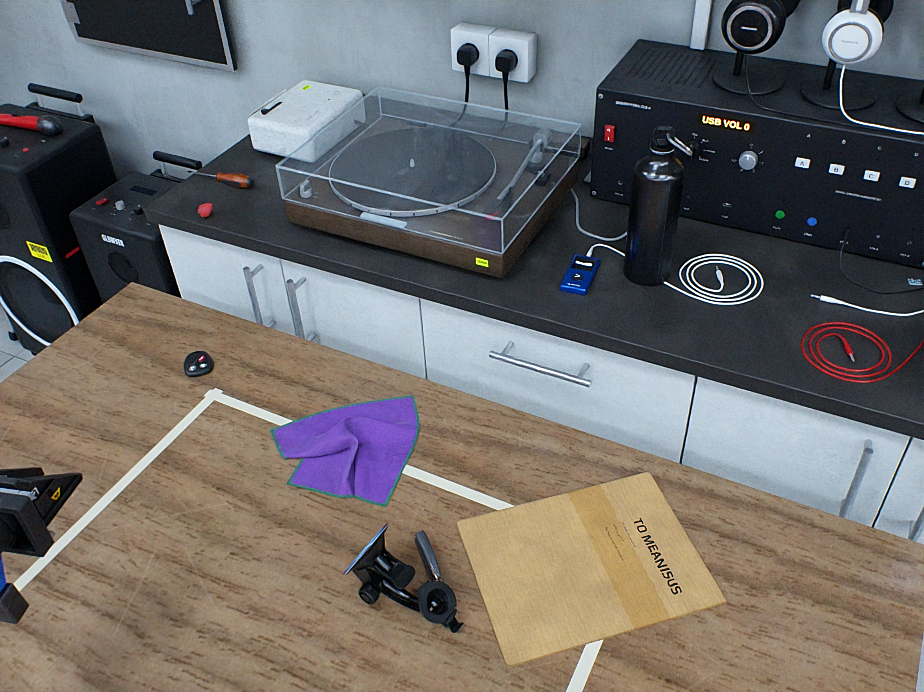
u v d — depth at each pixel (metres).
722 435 1.307
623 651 1.006
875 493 1.242
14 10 2.271
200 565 1.118
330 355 1.420
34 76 2.398
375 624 1.045
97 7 2.081
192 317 1.510
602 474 1.209
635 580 1.073
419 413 1.312
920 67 1.386
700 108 1.358
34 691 0.995
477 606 1.058
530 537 1.127
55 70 2.342
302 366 1.402
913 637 1.007
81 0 2.091
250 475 1.231
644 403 1.340
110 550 1.141
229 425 1.307
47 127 2.117
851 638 1.009
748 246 1.424
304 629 1.043
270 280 1.574
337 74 1.920
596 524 1.139
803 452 1.256
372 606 1.063
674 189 1.243
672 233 1.299
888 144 1.263
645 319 1.291
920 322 1.264
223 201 1.591
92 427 1.314
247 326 1.485
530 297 1.342
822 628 1.019
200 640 1.037
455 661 1.005
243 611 1.065
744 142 1.359
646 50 1.519
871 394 1.156
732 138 1.364
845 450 1.220
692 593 1.056
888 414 1.128
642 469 1.213
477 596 1.069
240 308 1.669
